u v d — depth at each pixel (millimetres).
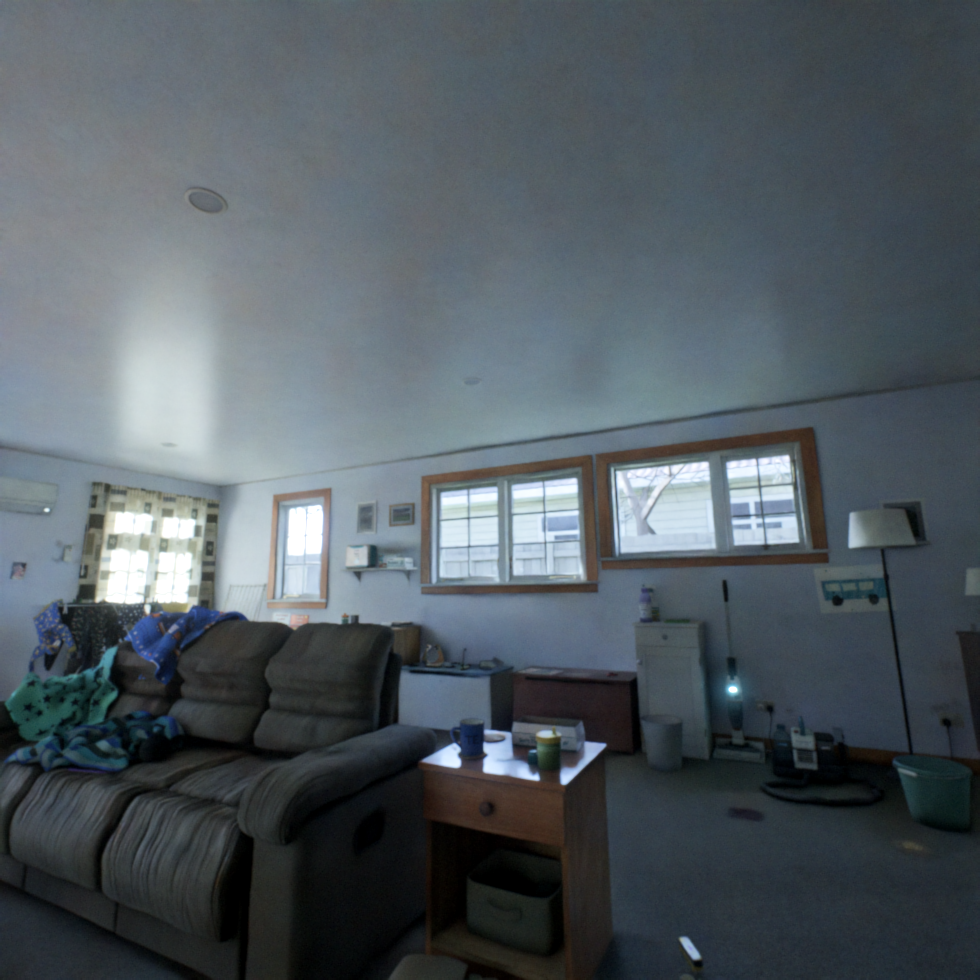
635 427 4436
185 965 1647
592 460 4567
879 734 3420
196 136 1569
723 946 1702
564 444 4706
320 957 1436
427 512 5229
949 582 3378
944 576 3394
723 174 1740
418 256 2147
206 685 2393
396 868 1735
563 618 4471
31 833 1840
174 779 1930
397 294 2421
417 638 5011
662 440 4325
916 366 3298
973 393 3469
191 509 6279
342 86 1419
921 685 3364
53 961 1673
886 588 3337
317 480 5986
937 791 2489
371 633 2156
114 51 1320
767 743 3676
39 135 1559
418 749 1874
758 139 1605
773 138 1602
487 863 1823
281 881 1426
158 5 1218
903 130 1580
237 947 1466
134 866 1585
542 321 2683
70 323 2642
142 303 2468
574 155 1656
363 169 1700
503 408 3968
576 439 4662
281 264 2188
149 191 1781
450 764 1671
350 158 1656
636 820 2630
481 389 3585
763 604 3825
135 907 1583
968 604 3321
